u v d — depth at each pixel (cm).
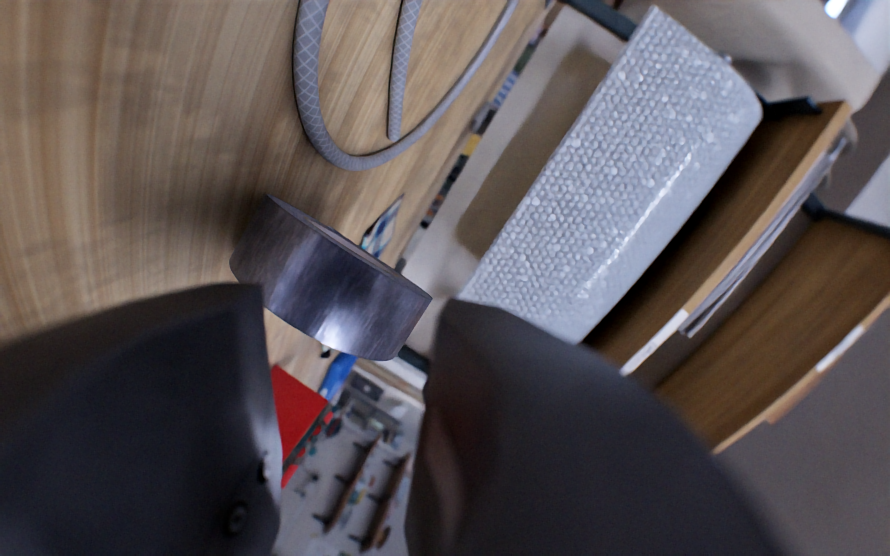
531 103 50.4
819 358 32.1
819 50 22.0
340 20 11.7
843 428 56.8
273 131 13.0
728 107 27.1
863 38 85.8
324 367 66.9
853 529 41.6
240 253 12.9
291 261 11.9
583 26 42.8
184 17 6.2
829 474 54.3
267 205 12.9
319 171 19.2
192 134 9.1
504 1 27.3
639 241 36.4
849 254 32.9
